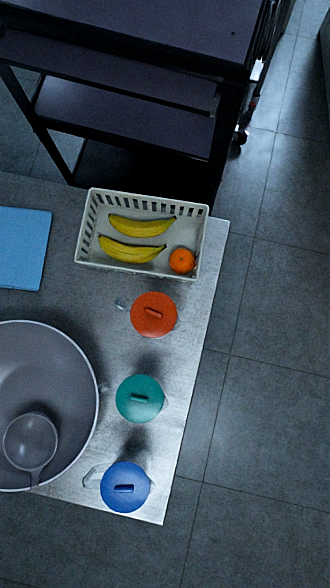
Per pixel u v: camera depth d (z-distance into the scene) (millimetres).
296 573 1568
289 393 1674
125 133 1127
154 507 807
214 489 1615
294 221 1788
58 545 1580
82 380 805
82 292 874
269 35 733
